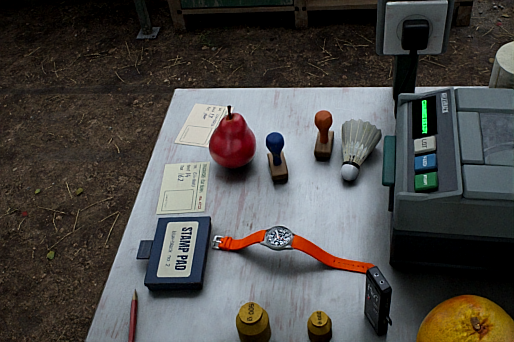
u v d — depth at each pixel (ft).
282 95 3.327
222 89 3.426
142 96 8.146
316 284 2.426
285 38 8.786
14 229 6.643
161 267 2.493
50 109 8.160
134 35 9.303
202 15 9.505
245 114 3.244
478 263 2.292
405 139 2.333
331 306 2.346
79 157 7.391
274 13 9.320
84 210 6.733
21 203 6.923
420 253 2.310
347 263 2.472
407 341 2.208
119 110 7.977
